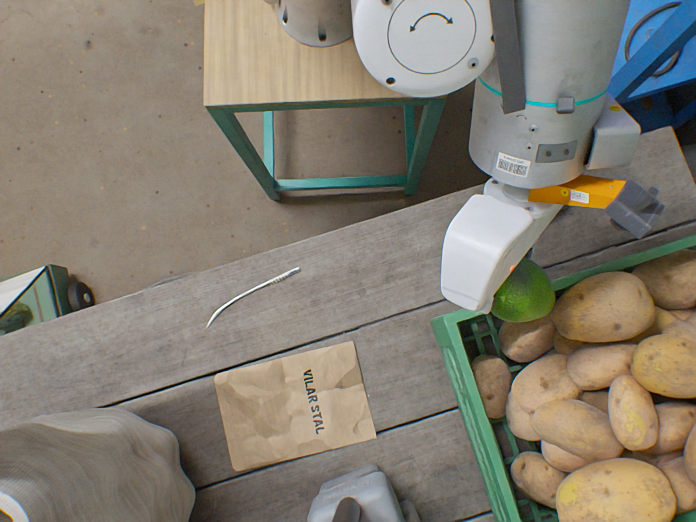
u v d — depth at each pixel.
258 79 0.997
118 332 0.818
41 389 0.811
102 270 1.697
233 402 0.795
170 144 1.740
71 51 1.789
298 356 0.804
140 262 1.696
